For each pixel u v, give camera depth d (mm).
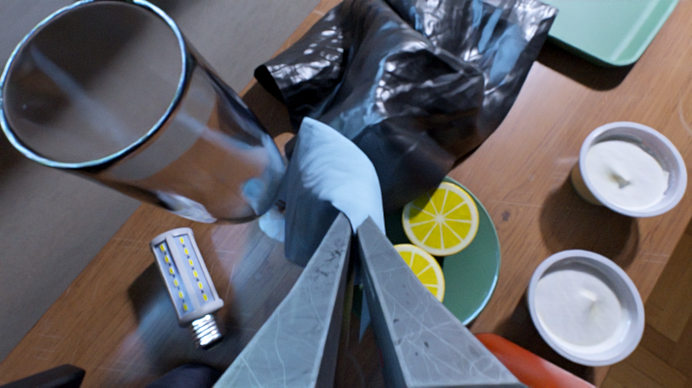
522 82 299
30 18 151
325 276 66
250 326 267
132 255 287
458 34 304
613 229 268
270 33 339
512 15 296
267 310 269
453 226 230
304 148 230
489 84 304
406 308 57
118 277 283
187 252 258
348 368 255
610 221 270
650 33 292
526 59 296
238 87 349
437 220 232
